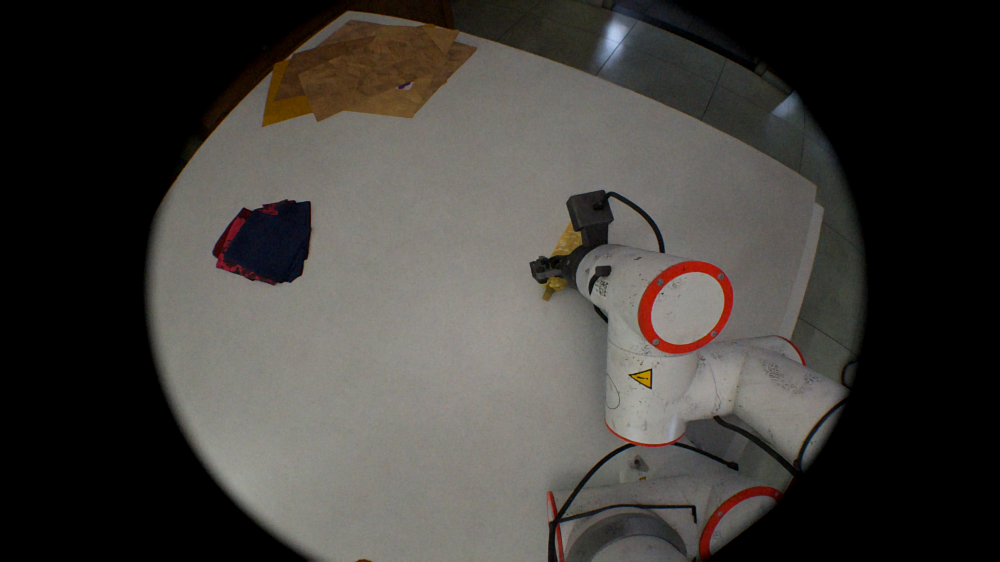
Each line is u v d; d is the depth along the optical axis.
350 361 0.503
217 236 0.557
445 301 0.526
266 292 0.531
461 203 0.567
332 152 0.597
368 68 0.643
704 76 1.536
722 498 0.273
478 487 0.459
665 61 1.557
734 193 0.573
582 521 0.274
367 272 0.538
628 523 0.245
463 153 0.592
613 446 0.472
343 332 0.514
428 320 0.519
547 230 0.555
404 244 0.550
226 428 0.474
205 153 0.607
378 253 0.546
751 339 0.290
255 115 0.627
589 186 0.575
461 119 0.611
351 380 0.496
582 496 0.315
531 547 0.436
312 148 0.600
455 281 0.534
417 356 0.505
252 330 0.515
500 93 0.627
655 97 1.489
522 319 0.518
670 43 1.598
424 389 0.493
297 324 0.517
